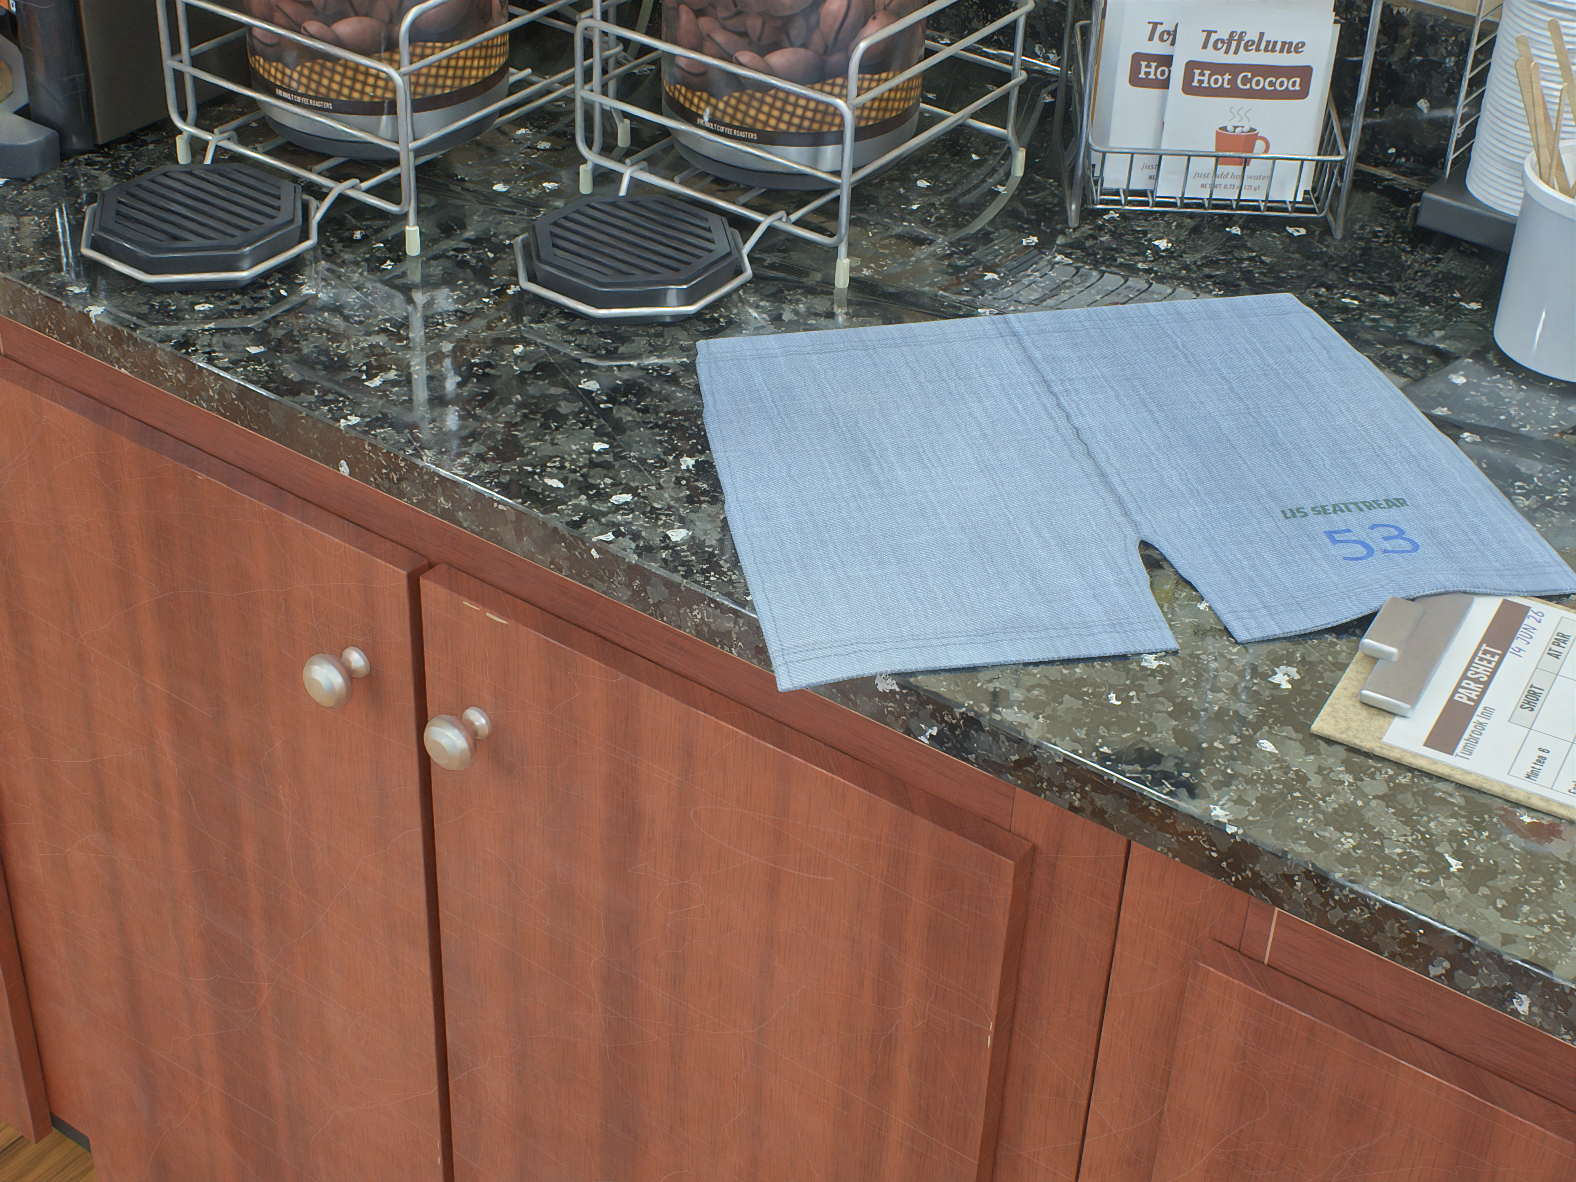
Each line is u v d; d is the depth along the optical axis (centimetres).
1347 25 151.5
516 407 125.3
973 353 131.2
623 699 120.8
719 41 135.0
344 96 137.9
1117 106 143.2
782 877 119.7
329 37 136.0
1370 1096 103.1
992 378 129.1
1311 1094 105.1
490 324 132.4
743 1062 128.6
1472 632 111.4
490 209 143.9
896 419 125.3
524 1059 141.2
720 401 126.1
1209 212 144.6
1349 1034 102.3
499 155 150.0
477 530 120.3
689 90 138.2
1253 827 100.1
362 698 134.3
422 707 132.4
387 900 142.2
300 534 130.8
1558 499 121.9
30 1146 199.1
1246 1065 106.6
